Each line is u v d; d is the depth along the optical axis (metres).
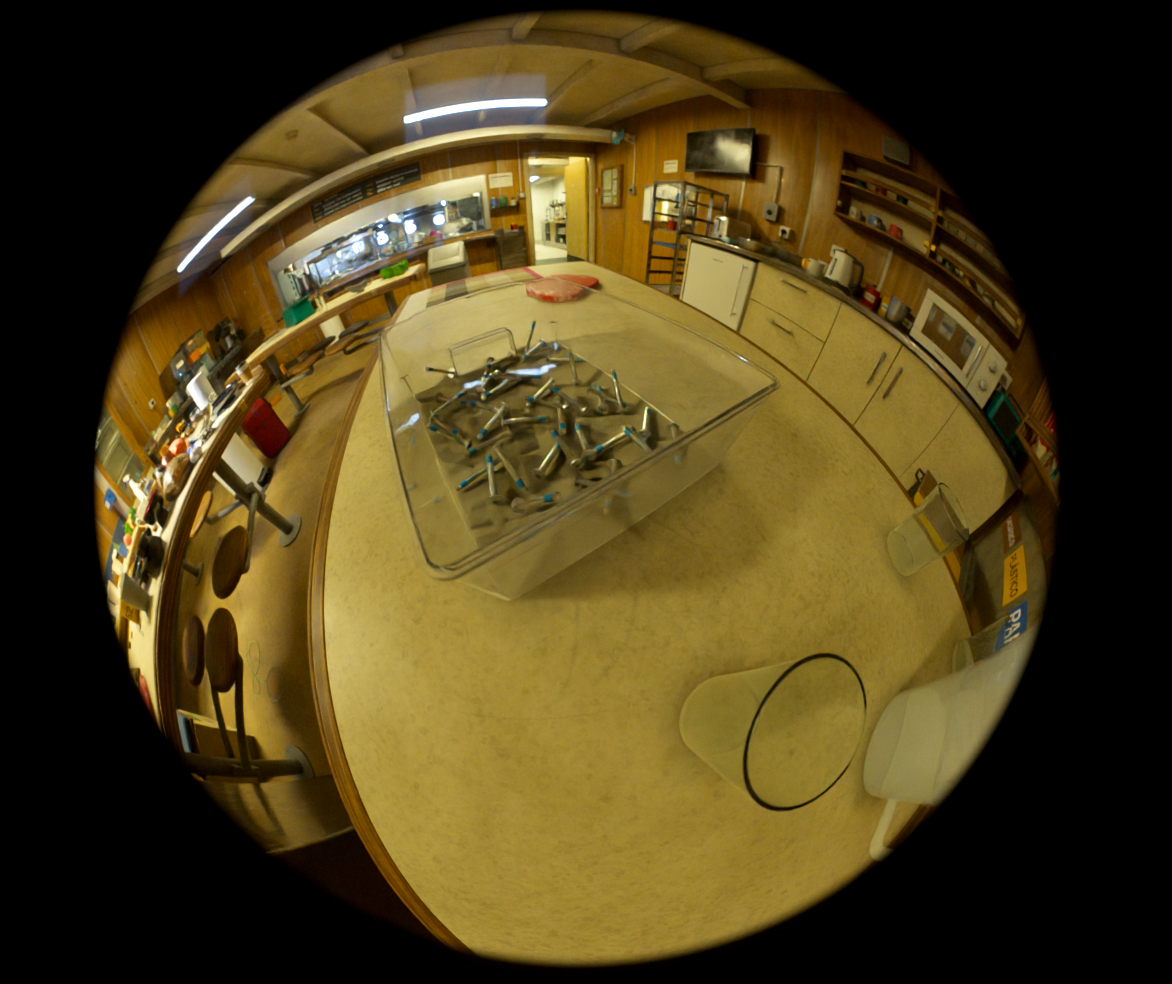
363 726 0.117
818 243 0.848
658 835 0.079
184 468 0.268
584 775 0.114
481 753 0.121
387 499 0.238
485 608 0.182
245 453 1.017
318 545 0.205
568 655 0.164
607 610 0.182
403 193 1.699
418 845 0.060
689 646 0.164
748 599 0.180
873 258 0.580
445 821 0.082
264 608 0.746
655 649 0.164
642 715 0.138
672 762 0.116
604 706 0.143
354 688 0.135
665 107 0.794
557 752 0.124
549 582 0.195
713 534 0.214
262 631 0.674
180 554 0.189
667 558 0.204
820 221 0.729
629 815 0.093
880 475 0.250
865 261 0.640
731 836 0.067
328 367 2.221
